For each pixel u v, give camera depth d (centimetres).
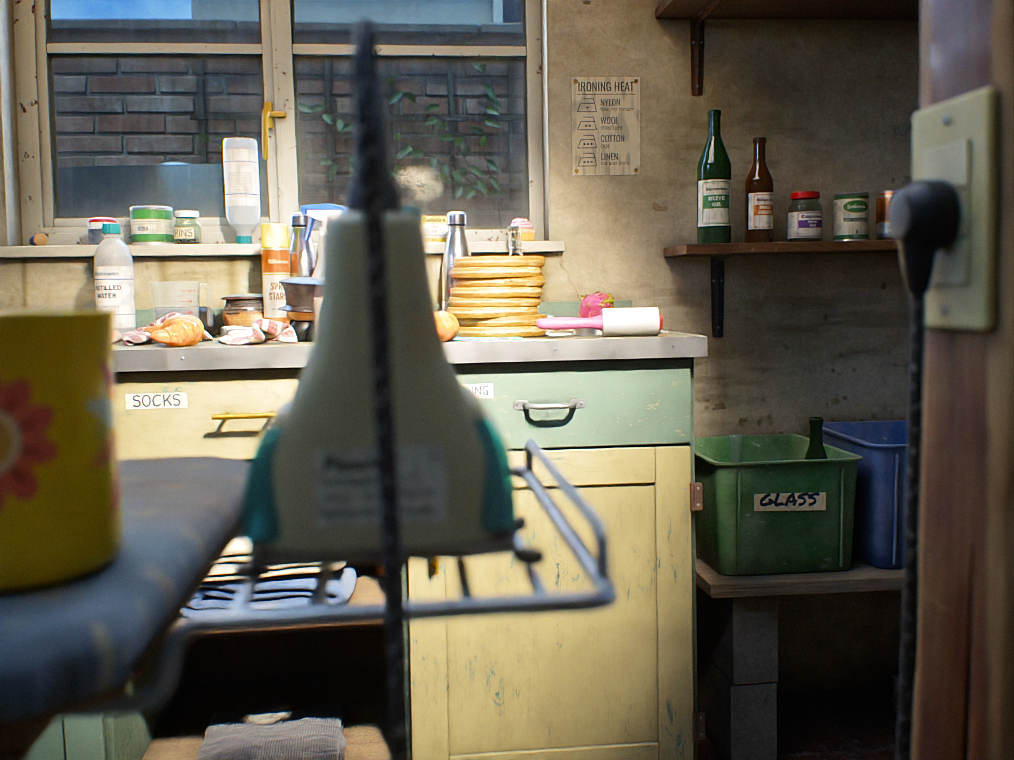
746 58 235.4
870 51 238.3
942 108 53.1
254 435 173.0
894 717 231.9
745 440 238.0
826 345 242.2
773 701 205.6
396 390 38.4
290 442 38.4
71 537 37.4
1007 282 49.0
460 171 384.7
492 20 567.9
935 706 56.6
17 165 228.9
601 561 39.8
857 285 242.0
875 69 238.8
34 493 36.3
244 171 226.1
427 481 38.7
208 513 50.8
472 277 184.5
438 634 178.7
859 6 225.7
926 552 57.3
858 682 249.0
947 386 54.6
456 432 38.9
